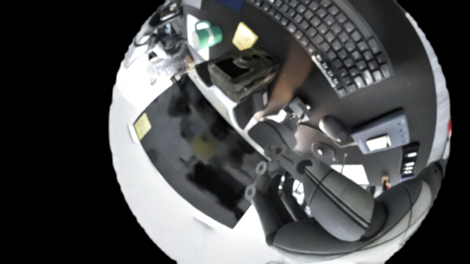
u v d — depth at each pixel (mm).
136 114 1030
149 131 152
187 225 731
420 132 95
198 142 249
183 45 189
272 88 306
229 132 312
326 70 173
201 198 204
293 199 97
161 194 762
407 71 72
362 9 55
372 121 188
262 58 202
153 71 1089
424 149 91
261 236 2010
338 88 184
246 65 173
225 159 283
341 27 97
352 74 142
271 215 60
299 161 70
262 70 184
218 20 185
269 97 344
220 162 272
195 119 258
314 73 202
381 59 91
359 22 72
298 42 167
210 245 673
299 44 170
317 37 129
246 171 307
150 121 158
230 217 228
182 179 190
